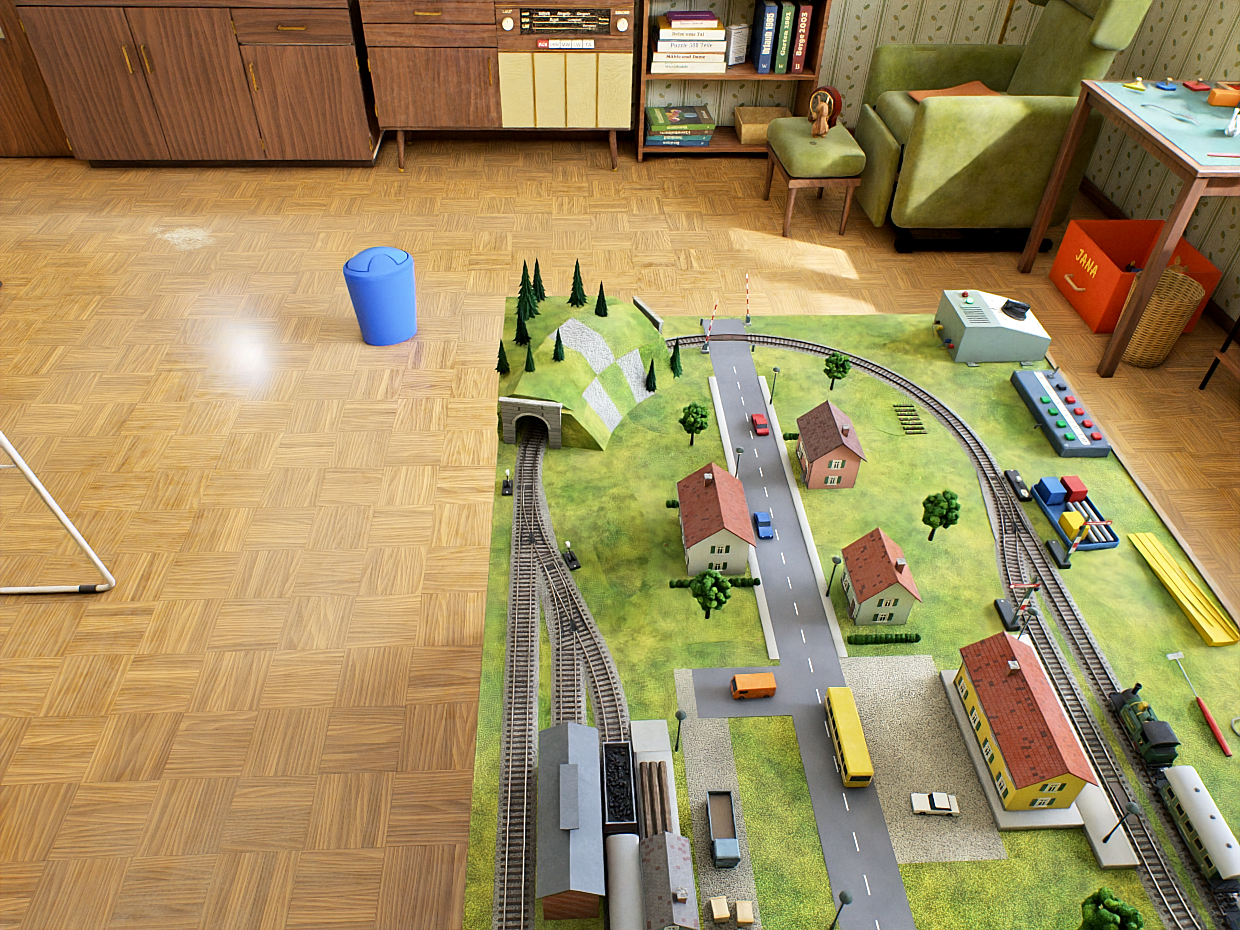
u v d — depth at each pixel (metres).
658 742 1.012
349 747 1.893
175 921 1.625
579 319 1.489
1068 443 1.411
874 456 1.411
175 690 1.989
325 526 2.377
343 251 3.491
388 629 2.127
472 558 2.302
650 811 0.940
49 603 2.164
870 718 1.055
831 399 1.521
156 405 2.746
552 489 1.339
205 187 3.889
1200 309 3.118
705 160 4.219
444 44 3.659
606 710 1.054
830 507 1.323
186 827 1.756
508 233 3.632
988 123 3.173
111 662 2.040
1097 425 1.476
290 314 3.146
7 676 2.007
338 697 1.984
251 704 1.966
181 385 2.825
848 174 3.480
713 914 0.874
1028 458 1.416
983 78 3.658
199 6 3.535
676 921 0.818
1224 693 1.092
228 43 3.633
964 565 1.242
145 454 2.576
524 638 1.130
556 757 0.926
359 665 2.049
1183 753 1.030
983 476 1.378
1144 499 1.350
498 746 1.018
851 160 3.439
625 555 1.241
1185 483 2.579
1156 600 1.201
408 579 2.245
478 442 2.648
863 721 1.051
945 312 1.641
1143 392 2.907
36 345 2.971
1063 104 3.161
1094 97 2.987
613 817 0.930
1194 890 0.913
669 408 1.492
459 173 4.052
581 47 3.681
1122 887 0.913
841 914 0.887
